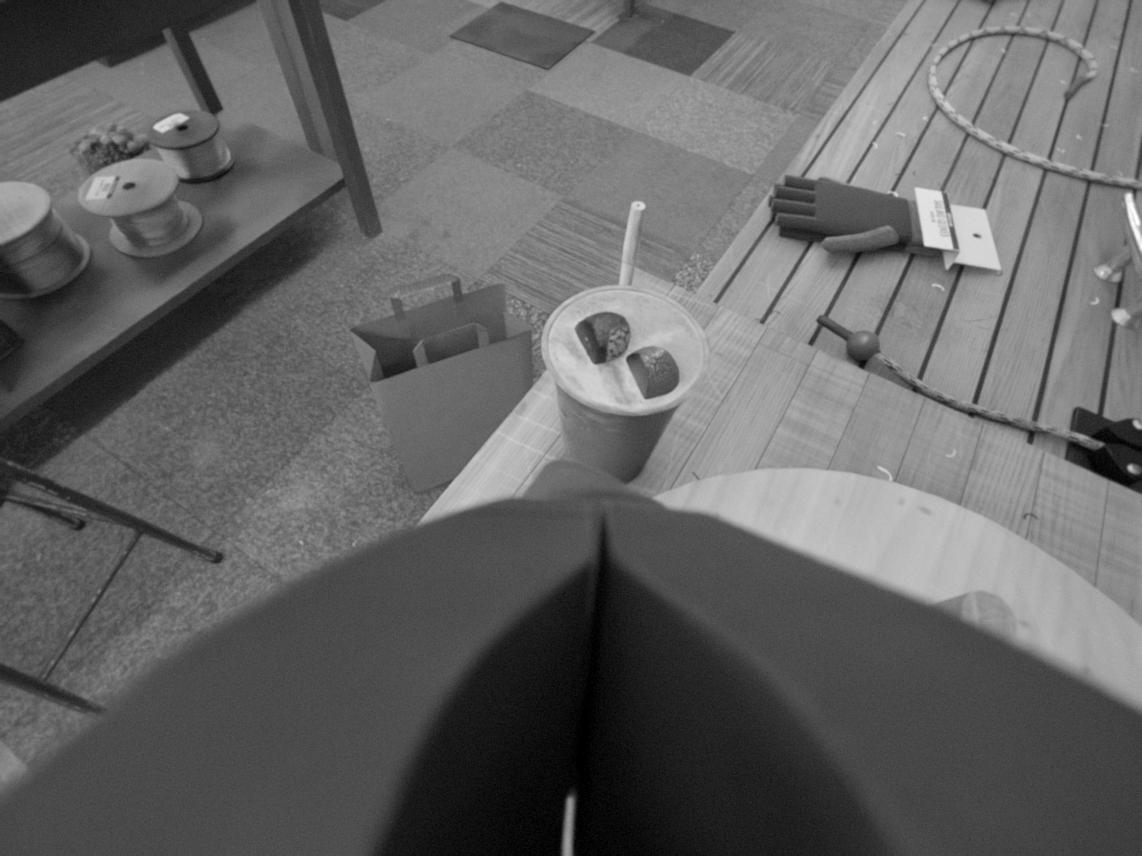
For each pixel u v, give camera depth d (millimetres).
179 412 1496
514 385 1230
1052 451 501
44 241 1378
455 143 2167
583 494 101
